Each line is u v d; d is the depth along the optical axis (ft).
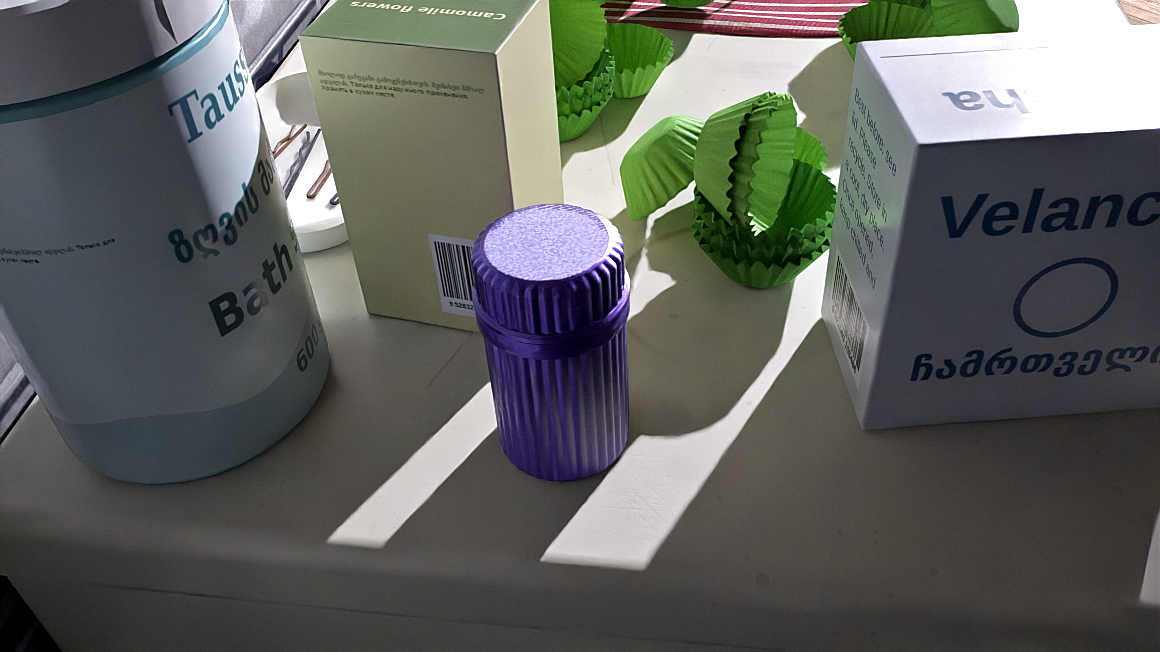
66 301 0.743
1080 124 0.715
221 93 0.739
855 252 0.876
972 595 0.774
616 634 0.853
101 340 0.770
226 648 0.989
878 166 0.792
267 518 0.862
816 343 0.991
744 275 1.031
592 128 1.315
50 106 0.647
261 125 0.819
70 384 0.806
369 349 1.017
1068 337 0.834
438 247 0.962
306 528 0.852
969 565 0.792
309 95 1.372
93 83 0.651
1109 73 0.767
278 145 1.292
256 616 0.939
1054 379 0.867
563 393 0.800
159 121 0.695
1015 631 0.773
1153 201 0.746
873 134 0.799
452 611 0.861
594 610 0.830
